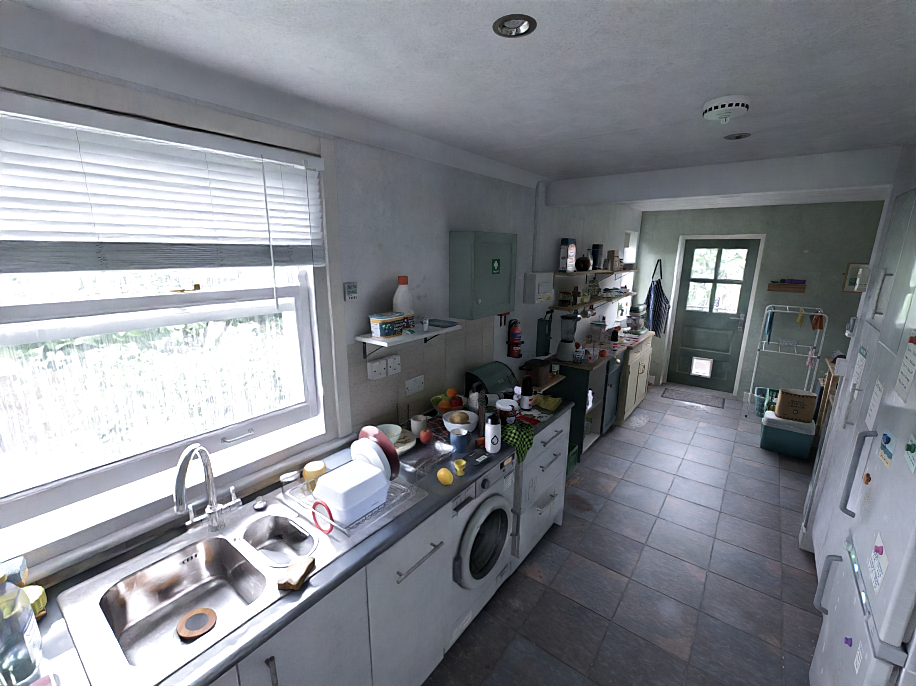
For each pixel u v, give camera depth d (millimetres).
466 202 2390
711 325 5359
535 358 3467
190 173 1250
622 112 1567
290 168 1485
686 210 5105
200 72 1216
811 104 1467
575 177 2966
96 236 1096
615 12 911
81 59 1038
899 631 1091
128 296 1229
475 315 2327
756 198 4047
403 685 1556
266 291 1553
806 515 2569
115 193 1118
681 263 5408
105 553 1234
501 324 2880
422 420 2101
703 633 1999
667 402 5051
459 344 2538
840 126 1720
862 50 1073
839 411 2339
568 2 875
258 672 1030
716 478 3366
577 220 3737
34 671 910
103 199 1096
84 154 1052
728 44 1047
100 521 1218
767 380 4920
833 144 2006
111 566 1211
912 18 925
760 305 4826
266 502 1496
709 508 2974
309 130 1555
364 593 1302
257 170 1394
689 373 5627
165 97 1173
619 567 2411
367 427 1598
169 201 1208
